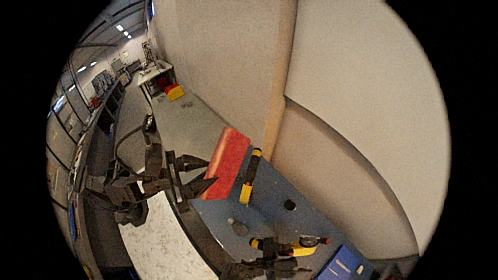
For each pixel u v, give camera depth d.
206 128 0.788
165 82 2.552
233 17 0.241
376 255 0.314
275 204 0.532
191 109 0.910
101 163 1.077
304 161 0.603
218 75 0.538
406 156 0.136
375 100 0.174
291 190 0.567
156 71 1.628
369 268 0.233
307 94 0.341
